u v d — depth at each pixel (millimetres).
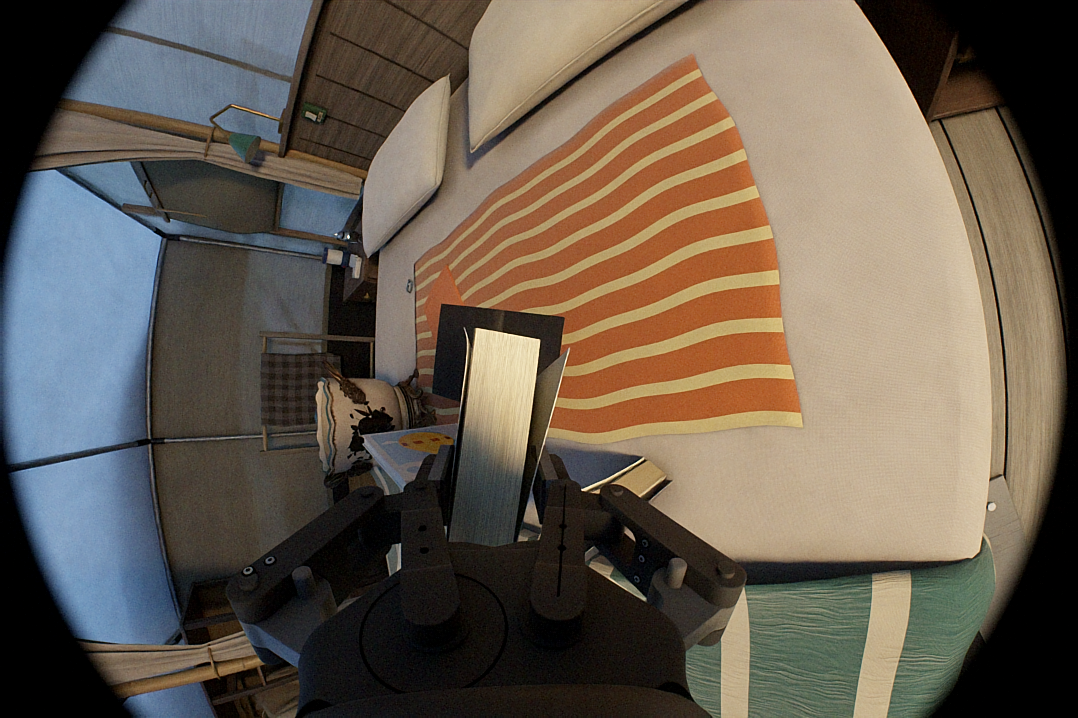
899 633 149
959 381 153
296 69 617
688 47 322
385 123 948
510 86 456
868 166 200
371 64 697
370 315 2529
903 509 177
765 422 278
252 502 1726
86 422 870
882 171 192
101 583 746
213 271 1659
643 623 55
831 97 214
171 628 1104
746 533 281
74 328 813
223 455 1637
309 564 65
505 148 610
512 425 135
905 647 141
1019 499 259
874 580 173
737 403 300
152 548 1166
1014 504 265
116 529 940
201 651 590
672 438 355
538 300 521
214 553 1471
